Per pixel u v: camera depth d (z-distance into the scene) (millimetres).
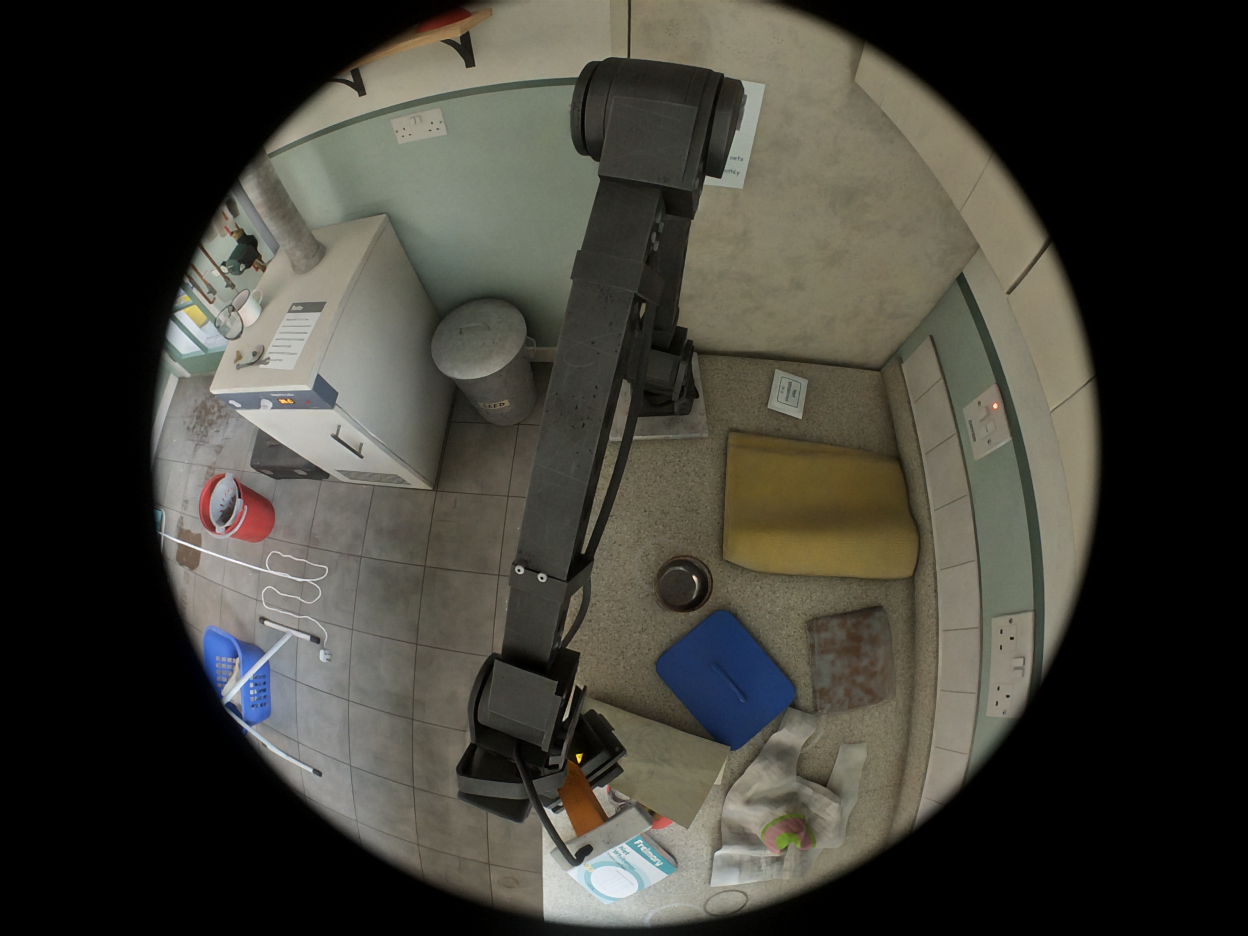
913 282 566
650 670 589
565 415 222
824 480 674
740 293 652
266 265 1179
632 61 167
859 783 504
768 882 437
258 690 1174
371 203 1025
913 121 211
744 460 685
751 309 686
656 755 460
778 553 613
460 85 717
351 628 1413
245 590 1428
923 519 622
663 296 443
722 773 525
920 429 660
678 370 604
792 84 321
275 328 904
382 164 901
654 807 367
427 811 1152
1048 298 131
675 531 666
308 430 1089
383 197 1012
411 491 1624
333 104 671
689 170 181
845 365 809
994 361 467
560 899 429
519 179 1005
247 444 1694
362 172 912
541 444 228
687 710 566
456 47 579
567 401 221
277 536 1532
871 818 472
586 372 217
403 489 1627
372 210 1051
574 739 357
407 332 1310
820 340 743
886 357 765
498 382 1400
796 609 620
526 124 844
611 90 169
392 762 1222
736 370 773
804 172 430
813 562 615
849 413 744
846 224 493
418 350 1403
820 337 735
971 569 493
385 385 1207
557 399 222
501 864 1079
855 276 581
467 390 1432
